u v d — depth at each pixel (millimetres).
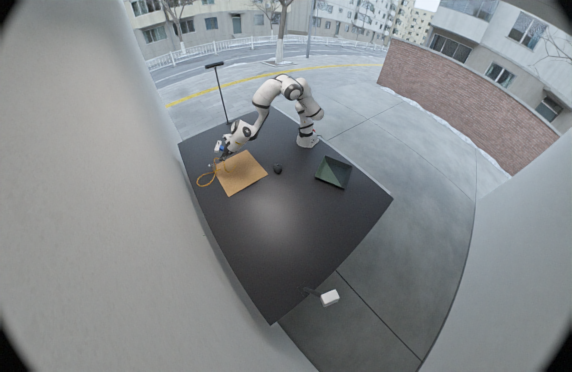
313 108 1010
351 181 1124
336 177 1140
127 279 195
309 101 957
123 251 227
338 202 1011
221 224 884
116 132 392
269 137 1403
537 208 640
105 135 318
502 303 526
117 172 331
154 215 453
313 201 1011
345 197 1036
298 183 1096
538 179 740
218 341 311
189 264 502
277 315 603
